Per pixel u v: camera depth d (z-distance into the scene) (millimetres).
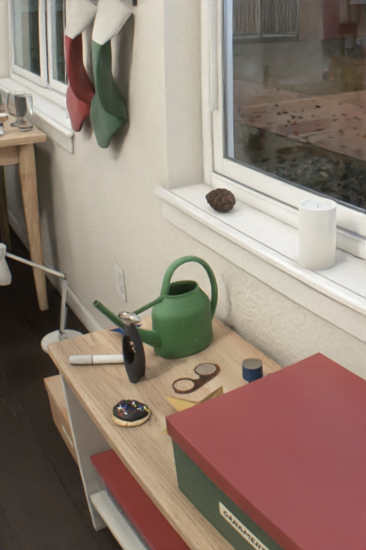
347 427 787
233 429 774
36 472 1402
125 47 1665
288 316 1165
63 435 1549
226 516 697
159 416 983
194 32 1530
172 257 1543
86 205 2057
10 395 1731
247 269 1243
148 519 1028
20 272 2635
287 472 692
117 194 1805
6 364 1902
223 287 1351
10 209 3185
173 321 1166
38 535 1177
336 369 933
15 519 1213
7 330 2126
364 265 1114
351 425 791
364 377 1007
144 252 1686
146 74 1568
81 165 2056
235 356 1197
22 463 1427
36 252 2285
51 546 1150
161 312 1169
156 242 1612
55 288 2519
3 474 1368
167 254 1565
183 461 774
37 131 2286
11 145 2159
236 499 662
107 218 1899
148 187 1617
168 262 1566
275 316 1199
